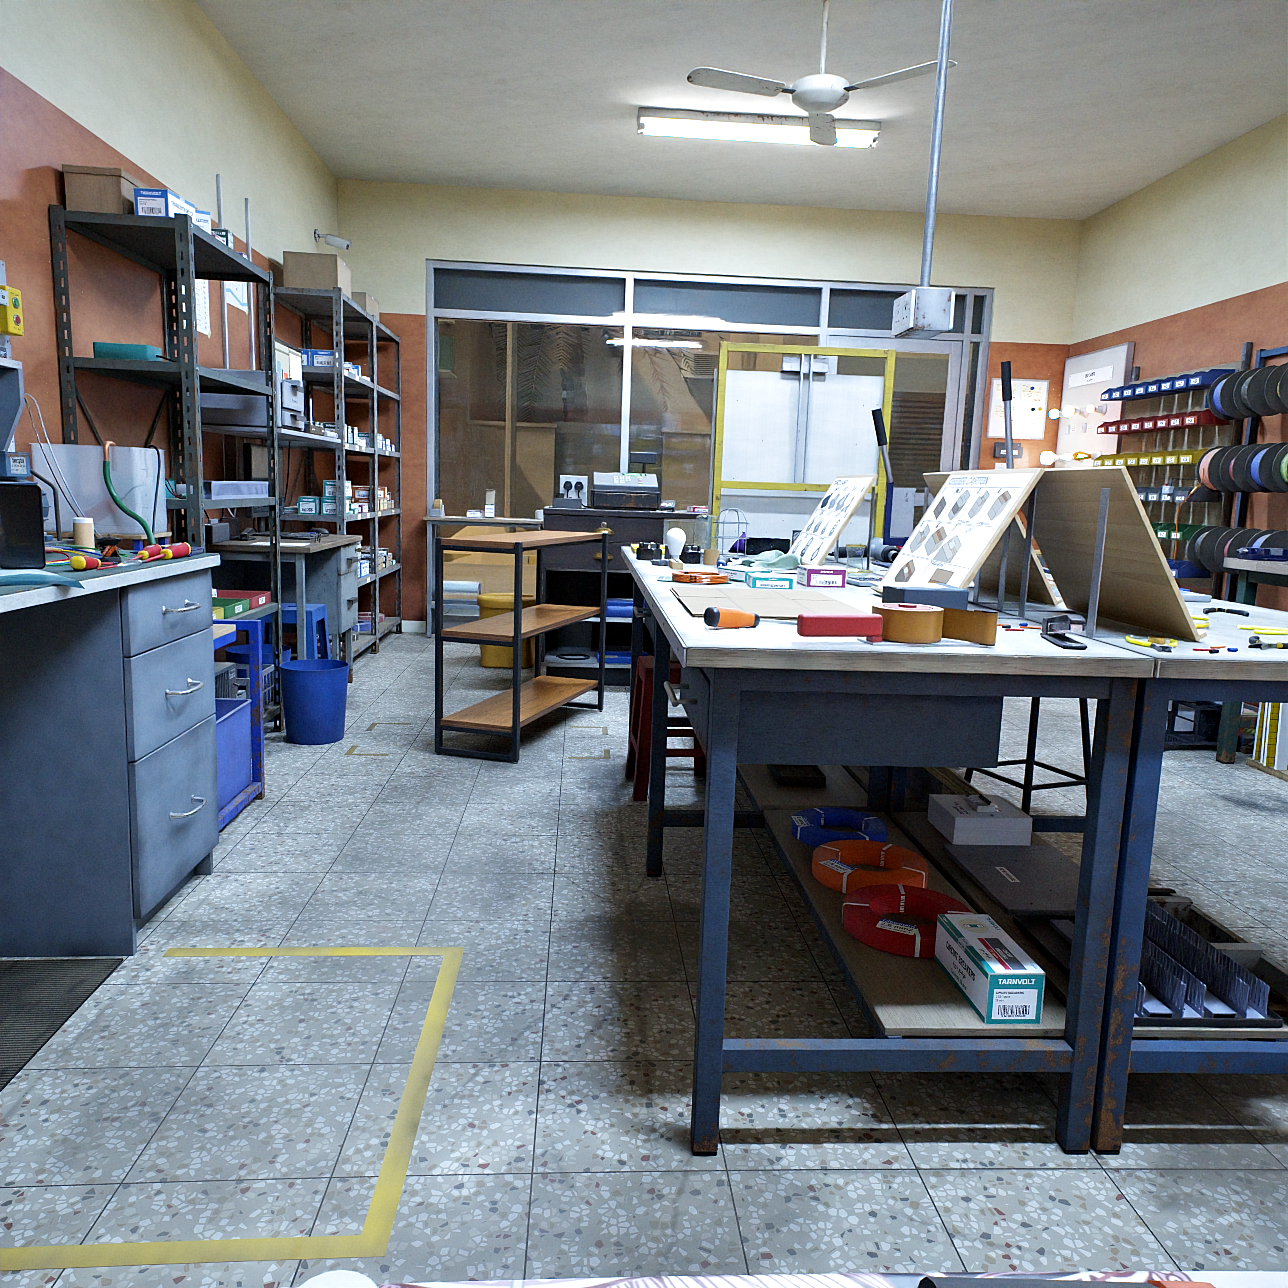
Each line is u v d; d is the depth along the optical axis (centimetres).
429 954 225.0
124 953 220.2
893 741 157.0
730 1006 207.2
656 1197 151.4
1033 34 415.5
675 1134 166.0
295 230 558.5
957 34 417.0
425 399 671.3
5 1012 195.8
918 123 515.7
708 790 151.9
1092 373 653.8
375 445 587.4
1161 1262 143.3
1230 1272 38.7
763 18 408.0
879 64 447.4
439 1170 155.6
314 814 315.0
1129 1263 142.7
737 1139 165.3
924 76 458.7
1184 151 547.2
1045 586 217.0
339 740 402.7
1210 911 266.0
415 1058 184.8
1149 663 149.9
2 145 281.9
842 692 151.0
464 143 570.2
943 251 679.5
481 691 507.2
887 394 392.5
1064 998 177.4
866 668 147.1
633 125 531.5
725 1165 159.0
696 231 666.6
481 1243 141.3
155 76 378.3
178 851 238.5
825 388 396.4
